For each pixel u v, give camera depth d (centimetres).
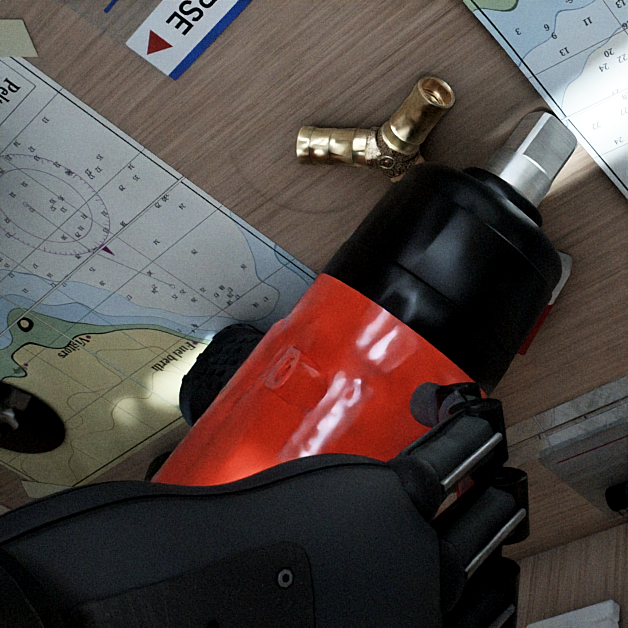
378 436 30.1
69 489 16.0
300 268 45.6
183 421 54.3
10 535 14.6
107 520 15.2
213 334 49.4
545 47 35.7
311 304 32.4
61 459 58.5
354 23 37.1
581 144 38.1
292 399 30.0
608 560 53.1
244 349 40.6
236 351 40.9
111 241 46.3
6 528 14.8
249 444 29.8
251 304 47.6
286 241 44.7
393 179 39.3
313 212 43.3
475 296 31.9
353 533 17.1
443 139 39.8
